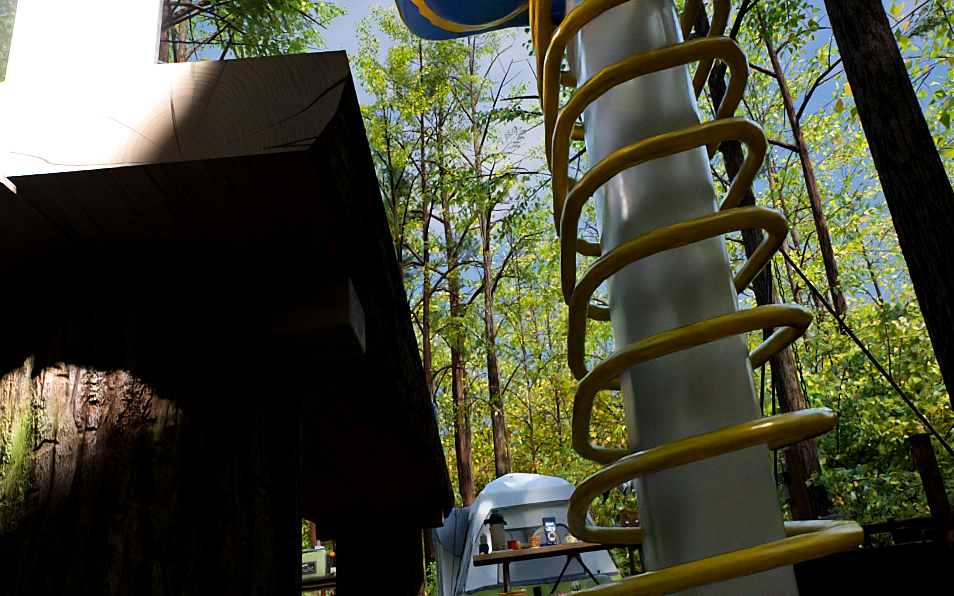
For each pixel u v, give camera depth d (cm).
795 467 618.1
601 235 65.6
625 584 43.6
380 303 76.9
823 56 3189.6
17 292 61.7
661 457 45.2
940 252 522.7
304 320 64.9
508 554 512.5
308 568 325.5
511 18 84.8
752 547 43.1
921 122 557.6
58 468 49.6
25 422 50.9
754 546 43.3
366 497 186.4
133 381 52.5
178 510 51.8
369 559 206.2
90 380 51.9
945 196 532.7
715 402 50.6
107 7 58.7
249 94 49.7
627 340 56.8
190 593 50.8
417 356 106.3
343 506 195.8
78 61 55.7
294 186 52.2
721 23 63.5
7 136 48.7
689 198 56.0
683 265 54.2
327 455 135.2
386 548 207.5
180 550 51.0
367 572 205.0
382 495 186.5
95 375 52.2
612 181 59.6
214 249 59.1
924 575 175.8
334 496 178.9
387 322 82.2
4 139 48.6
